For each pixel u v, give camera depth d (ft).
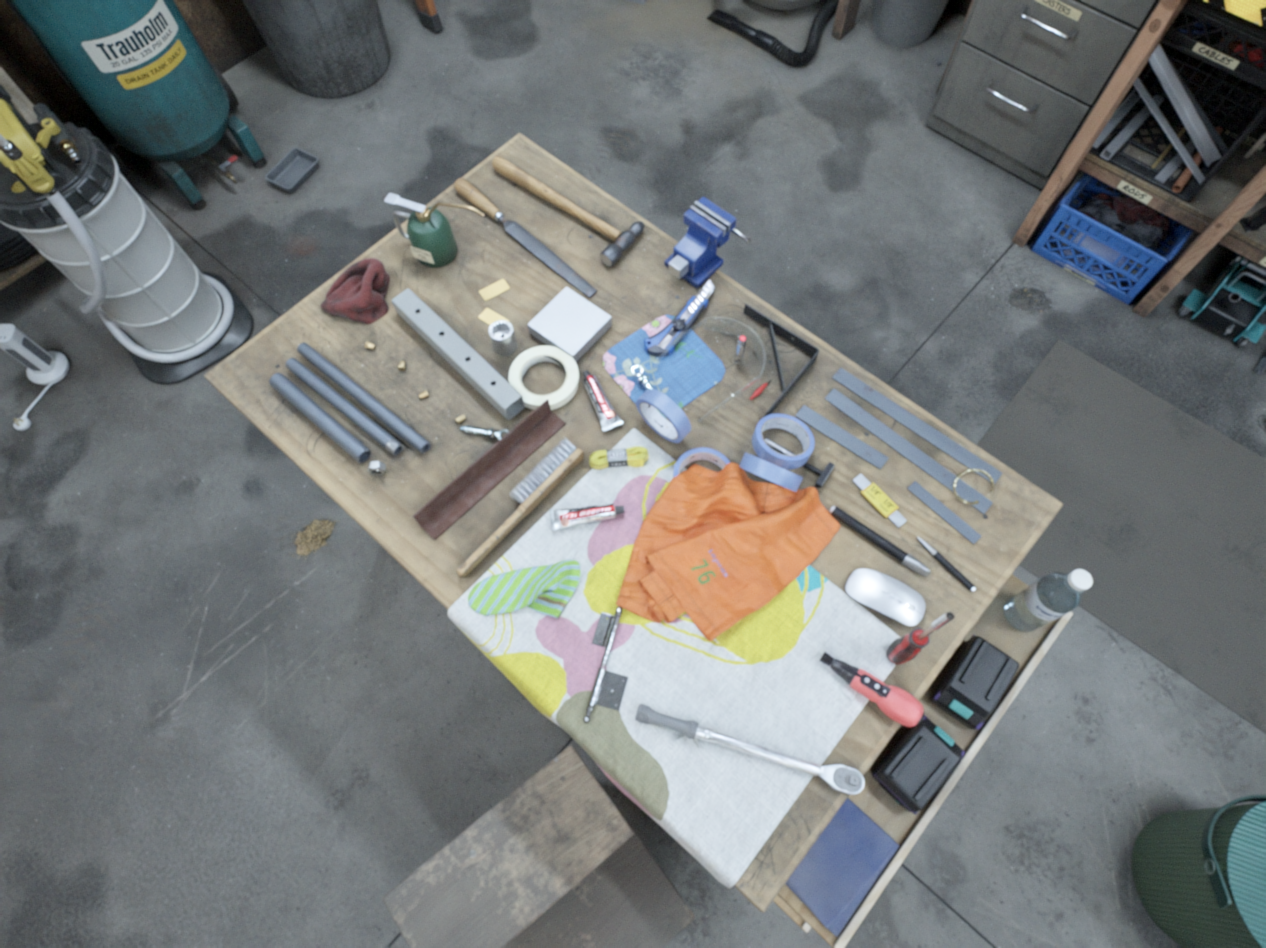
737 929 5.537
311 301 4.561
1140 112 7.183
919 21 8.840
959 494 4.009
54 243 6.017
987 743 6.023
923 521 3.962
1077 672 6.235
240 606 6.530
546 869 4.225
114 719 6.173
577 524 3.934
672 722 3.507
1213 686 6.172
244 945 5.538
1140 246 7.162
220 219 8.227
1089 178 8.029
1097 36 6.836
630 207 8.242
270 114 8.838
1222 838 4.853
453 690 6.228
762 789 3.453
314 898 5.649
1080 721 6.084
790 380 4.309
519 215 4.809
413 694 6.219
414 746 6.060
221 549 6.737
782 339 4.419
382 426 4.220
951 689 4.101
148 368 7.410
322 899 5.646
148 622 6.484
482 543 3.941
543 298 4.554
